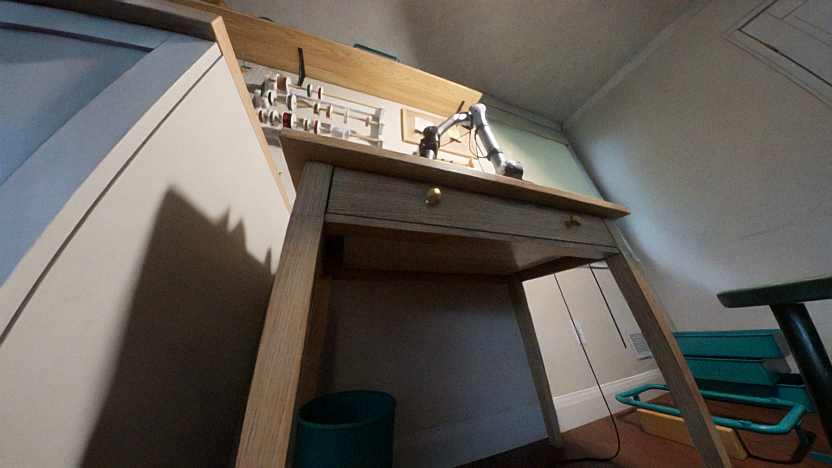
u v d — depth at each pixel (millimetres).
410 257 610
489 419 689
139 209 218
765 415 659
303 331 250
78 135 180
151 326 246
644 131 1540
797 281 233
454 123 793
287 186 864
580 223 490
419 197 399
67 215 156
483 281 878
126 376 216
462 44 1513
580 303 1096
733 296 299
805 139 880
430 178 416
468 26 1414
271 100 933
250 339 549
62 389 157
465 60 1612
